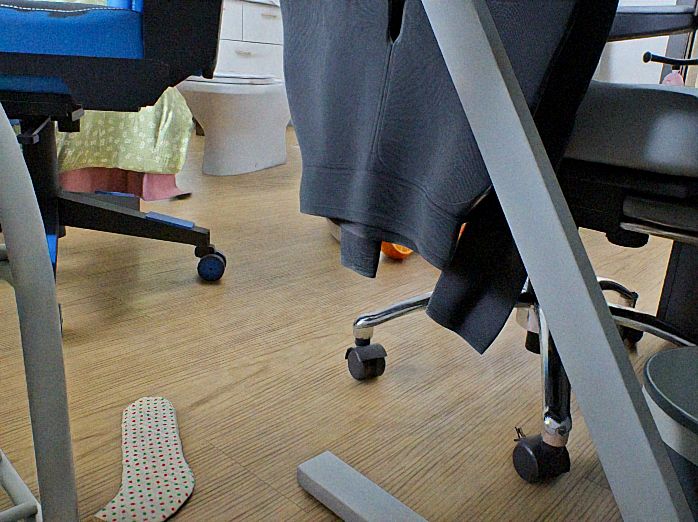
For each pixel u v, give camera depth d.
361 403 0.924
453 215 0.696
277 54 4.464
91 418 0.838
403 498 0.725
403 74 0.729
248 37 4.238
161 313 1.193
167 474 0.725
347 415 0.890
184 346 1.064
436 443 0.838
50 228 1.175
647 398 0.524
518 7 0.606
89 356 1.007
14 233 0.397
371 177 0.772
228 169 2.633
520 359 1.106
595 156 0.660
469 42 0.476
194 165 2.822
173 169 2.018
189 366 0.997
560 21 0.577
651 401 0.515
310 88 0.849
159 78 1.054
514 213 0.472
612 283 1.109
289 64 0.876
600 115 0.645
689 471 0.477
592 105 0.652
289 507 0.698
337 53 0.791
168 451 0.766
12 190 0.400
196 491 0.712
